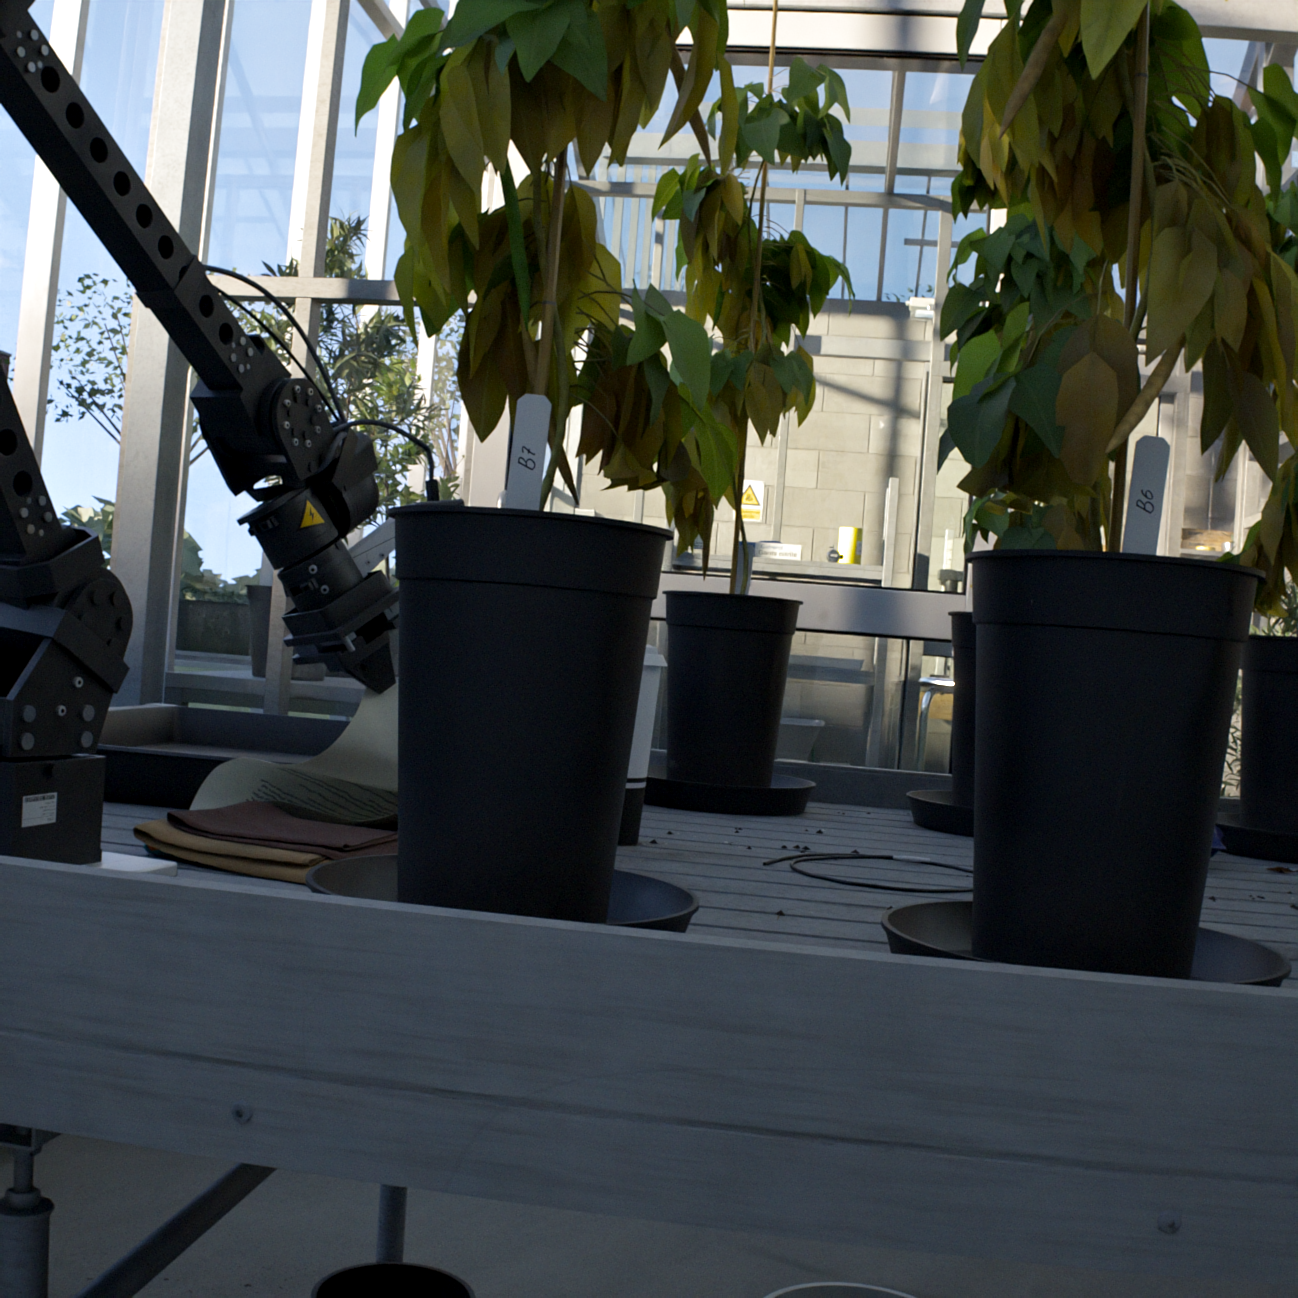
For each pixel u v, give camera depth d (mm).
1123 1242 597
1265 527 1499
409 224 771
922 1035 609
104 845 1012
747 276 1683
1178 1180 594
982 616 761
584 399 805
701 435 886
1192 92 837
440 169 767
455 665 744
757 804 1538
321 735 1790
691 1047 622
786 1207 616
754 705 1574
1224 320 720
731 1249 2217
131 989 658
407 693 770
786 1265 2169
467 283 859
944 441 725
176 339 987
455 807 748
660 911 854
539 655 739
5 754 813
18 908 666
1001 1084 604
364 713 1130
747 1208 619
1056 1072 601
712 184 1583
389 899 871
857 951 628
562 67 725
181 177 2800
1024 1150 603
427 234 772
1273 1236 588
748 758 1578
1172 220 729
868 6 2572
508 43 723
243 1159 650
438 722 751
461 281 845
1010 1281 2153
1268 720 1500
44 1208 849
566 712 747
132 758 1229
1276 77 761
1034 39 804
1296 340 735
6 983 667
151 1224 2117
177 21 2803
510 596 735
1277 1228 588
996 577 745
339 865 840
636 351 758
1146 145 803
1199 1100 593
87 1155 2364
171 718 1798
